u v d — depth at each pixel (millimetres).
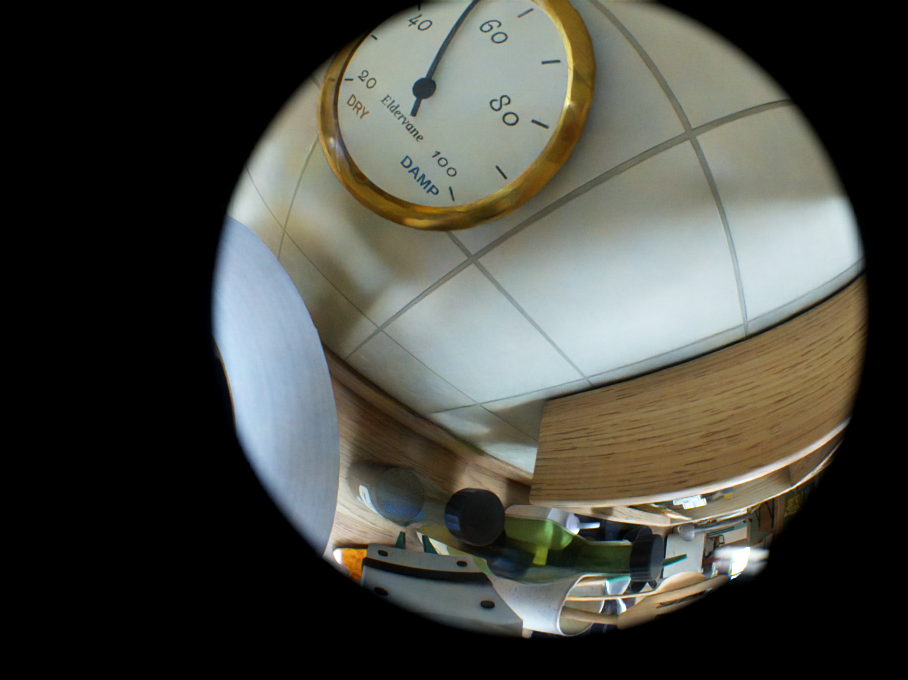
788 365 93
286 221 111
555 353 152
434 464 295
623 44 52
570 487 127
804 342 92
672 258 101
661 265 104
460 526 105
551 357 155
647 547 113
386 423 268
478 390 196
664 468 106
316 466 50
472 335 152
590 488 121
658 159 77
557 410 173
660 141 72
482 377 182
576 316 131
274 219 110
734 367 115
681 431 113
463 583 78
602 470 125
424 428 272
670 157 75
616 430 137
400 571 71
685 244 96
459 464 324
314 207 104
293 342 59
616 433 136
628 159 79
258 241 52
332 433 60
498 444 280
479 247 112
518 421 225
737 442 90
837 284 84
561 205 94
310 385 60
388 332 165
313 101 63
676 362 144
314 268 135
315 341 66
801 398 78
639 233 97
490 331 147
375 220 108
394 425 275
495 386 188
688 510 274
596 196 90
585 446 142
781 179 66
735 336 123
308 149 81
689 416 116
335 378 236
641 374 155
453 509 112
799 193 66
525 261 113
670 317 122
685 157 74
